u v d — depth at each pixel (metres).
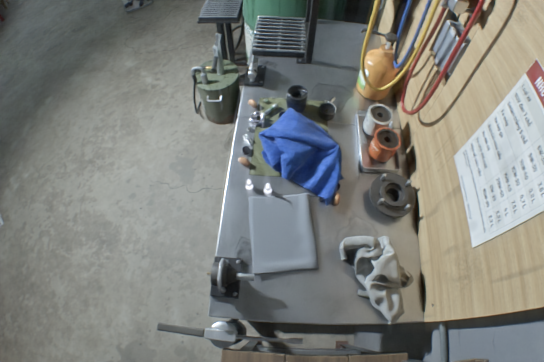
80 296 1.406
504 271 0.406
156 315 1.393
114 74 2.235
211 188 1.756
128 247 1.562
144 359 1.276
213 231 1.629
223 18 1.642
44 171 1.781
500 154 0.444
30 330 1.272
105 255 1.531
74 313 1.356
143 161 1.835
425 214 0.731
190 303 1.434
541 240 0.333
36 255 1.495
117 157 1.846
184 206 1.696
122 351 1.285
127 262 1.520
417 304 0.675
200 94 1.769
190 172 1.804
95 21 2.661
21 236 1.544
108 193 1.719
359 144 0.880
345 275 0.714
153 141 1.911
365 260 0.705
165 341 1.331
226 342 0.686
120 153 1.862
